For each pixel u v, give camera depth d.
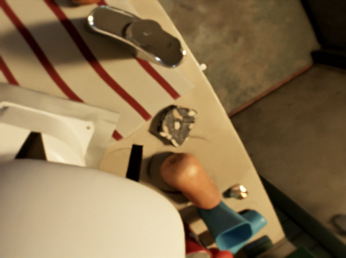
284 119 1.231
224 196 0.488
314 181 0.849
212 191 0.411
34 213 0.052
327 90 1.244
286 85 1.478
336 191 0.757
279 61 1.437
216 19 1.232
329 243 0.531
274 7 1.289
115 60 0.332
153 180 0.424
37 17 0.277
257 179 0.497
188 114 0.380
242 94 1.448
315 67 1.492
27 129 0.251
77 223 0.054
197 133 0.413
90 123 0.341
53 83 0.319
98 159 0.370
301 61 1.486
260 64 1.407
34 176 0.062
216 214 0.427
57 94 0.327
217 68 1.341
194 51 1.269
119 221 0.059
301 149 1.014
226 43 1.300
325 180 0.824
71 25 0.297
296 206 0.703
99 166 0.386
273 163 1.031
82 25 0.301
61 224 0.052
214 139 0.428
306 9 1.331
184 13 1.176
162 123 0.374
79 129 0.339
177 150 0.415
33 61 0.299
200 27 1.227
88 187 0.063
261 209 0.543
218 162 0.449
